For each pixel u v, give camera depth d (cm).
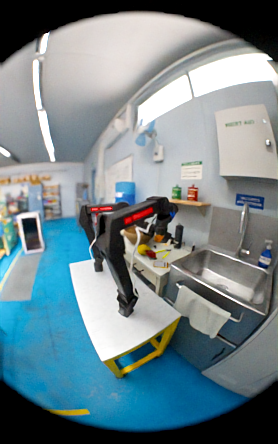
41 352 40.4
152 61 62.4
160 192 127.3
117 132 174.7
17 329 48.3
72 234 339.4
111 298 53.8
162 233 55.7
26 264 158.4
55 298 109.5
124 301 45.5
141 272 84.1
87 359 50.8
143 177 149.5
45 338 56.2
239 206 63.6
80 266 79.0
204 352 38.0
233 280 59.4
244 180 57.1
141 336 34.0
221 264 68.1
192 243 99.9
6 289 88.0
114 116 204.0
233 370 18.7
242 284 53.7
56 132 225.9
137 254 88.0
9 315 57.1
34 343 45.3
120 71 80.9
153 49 41.3
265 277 39.5
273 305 20.3
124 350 27.6
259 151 36.5
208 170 78.9
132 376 41.3
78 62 48.8
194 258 70.0
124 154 185.6
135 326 38.6
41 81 52.6
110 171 240.7
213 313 33.7
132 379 38.6
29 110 104.4
